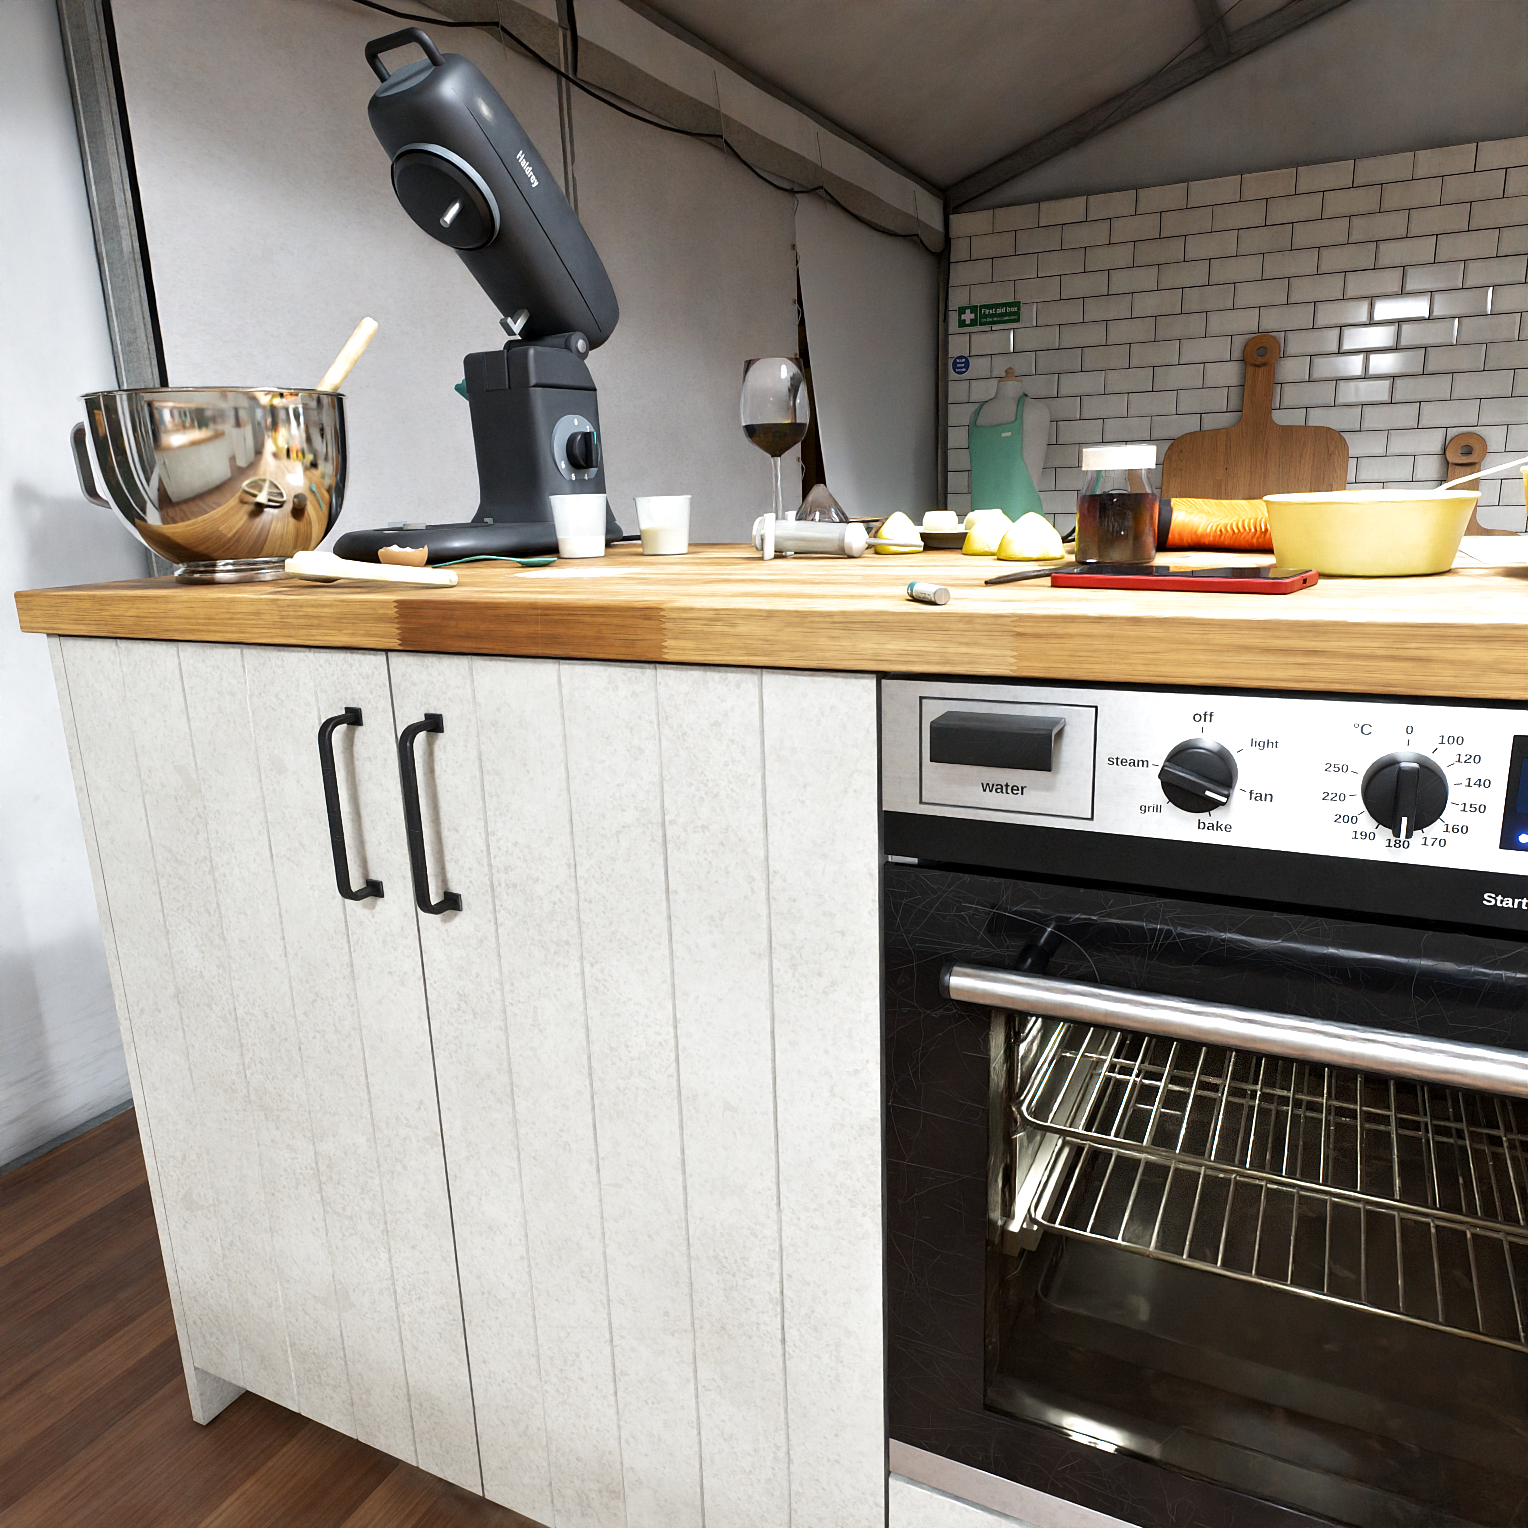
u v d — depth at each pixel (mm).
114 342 1834
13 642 1736
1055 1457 782
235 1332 1201
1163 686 650
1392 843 598
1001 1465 803
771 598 753
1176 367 4828
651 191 3048
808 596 757
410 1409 1098
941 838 712
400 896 937
